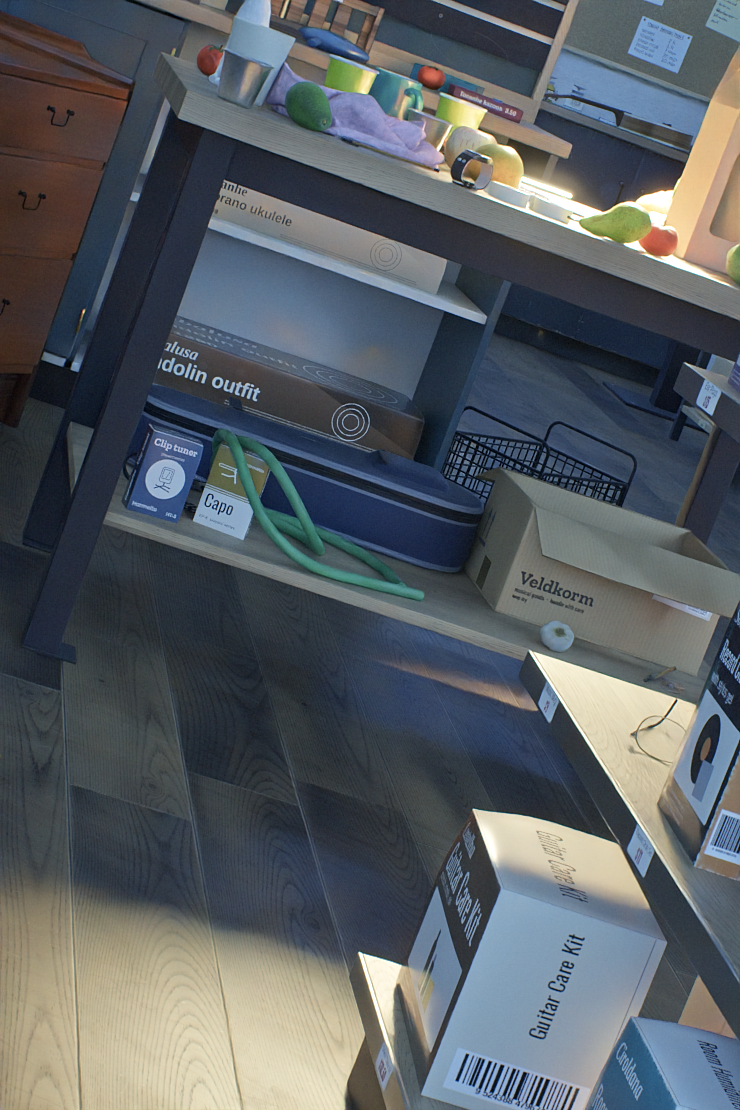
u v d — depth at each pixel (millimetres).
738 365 2475
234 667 4039
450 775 3894
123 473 3990
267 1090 2575
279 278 5940
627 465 7821
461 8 5871
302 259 5487
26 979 2623
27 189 4806
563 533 3978
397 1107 2333
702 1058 1896
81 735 3441
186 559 4613
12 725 3378
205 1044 2628
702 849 2053
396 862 3406
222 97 3598
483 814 2538
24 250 4902
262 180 3628
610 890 2428
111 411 3665
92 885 2936
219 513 3885
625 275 3672
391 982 2593
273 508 4111
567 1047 2349
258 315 5953
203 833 3242
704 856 2054
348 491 4112
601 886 2430
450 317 5923
